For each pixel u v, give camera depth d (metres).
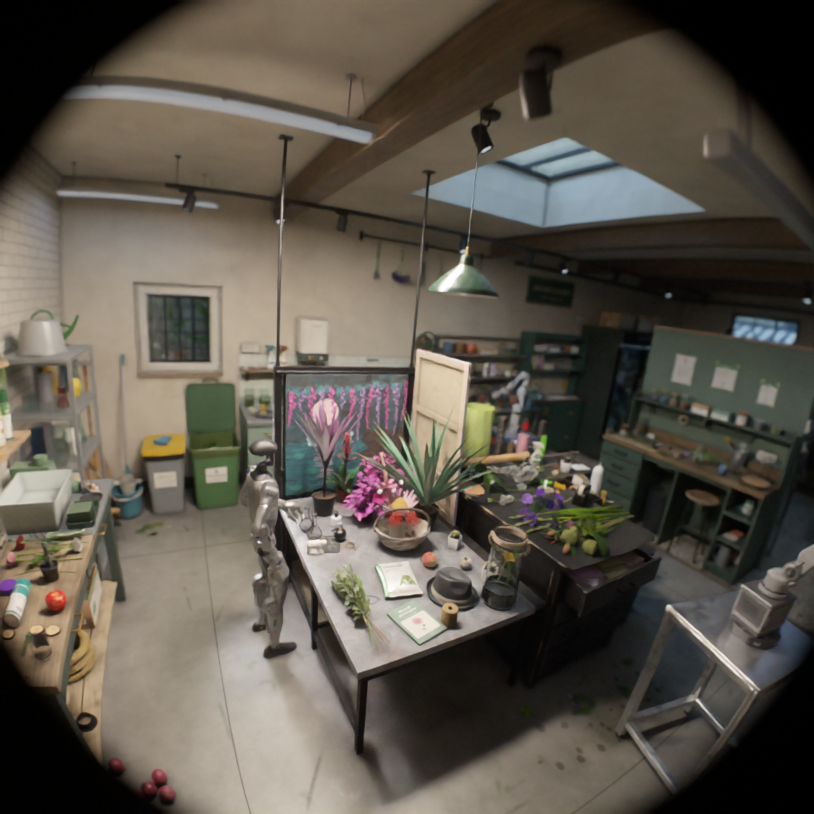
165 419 3.943
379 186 3.259
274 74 1.568
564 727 1.981
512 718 2.032
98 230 3.246
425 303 4.987
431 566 2.267
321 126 1.552
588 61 1.276
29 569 1.497
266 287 4.078
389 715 2.008
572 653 2.308
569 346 6.359
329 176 2.421
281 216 2.411
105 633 2.057
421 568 2.266
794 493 5.451
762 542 3.417
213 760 1.642
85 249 3.236
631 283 6.760
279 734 1.832
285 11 1.135
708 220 2.912
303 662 2.287
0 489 1.961
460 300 5.216
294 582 2.759
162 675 2.046
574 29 0.873
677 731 1.914
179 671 2.093
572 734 1.939
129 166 2.862
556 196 3.967
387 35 1.270
